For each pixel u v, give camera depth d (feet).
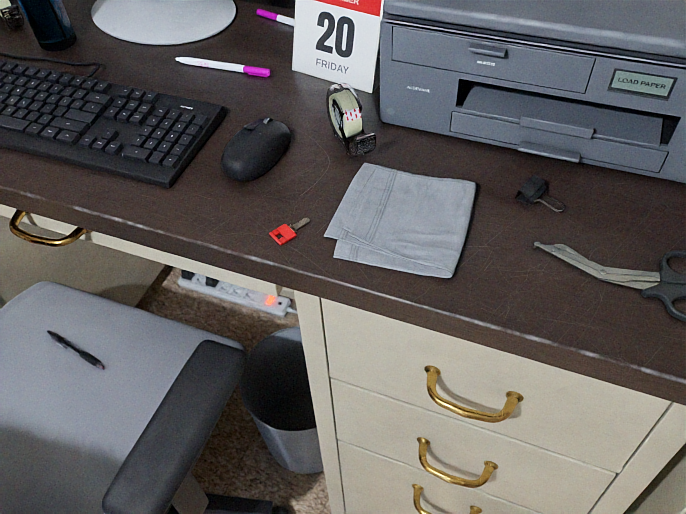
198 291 6.016
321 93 2.859
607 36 2.080
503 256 2.198
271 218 2.366
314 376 2.989
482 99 2.501
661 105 2.177
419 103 2.539
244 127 2.548
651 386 1.937
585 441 2.507
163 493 2.492
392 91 2.545
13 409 3.419
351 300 2.205
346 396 3.020
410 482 3.521
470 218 2.321
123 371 3.513
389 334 2.466
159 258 2.701
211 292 5.941
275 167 2.549
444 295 2.101
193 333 3.741
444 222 2.272
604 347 1.949
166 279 6.158
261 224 2.348
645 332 1.977
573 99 2.473
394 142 2.617
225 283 5.968
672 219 2.275
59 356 3.599
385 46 2.404
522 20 2.149
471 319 2.037
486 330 2.040
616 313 2.027
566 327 2.001
